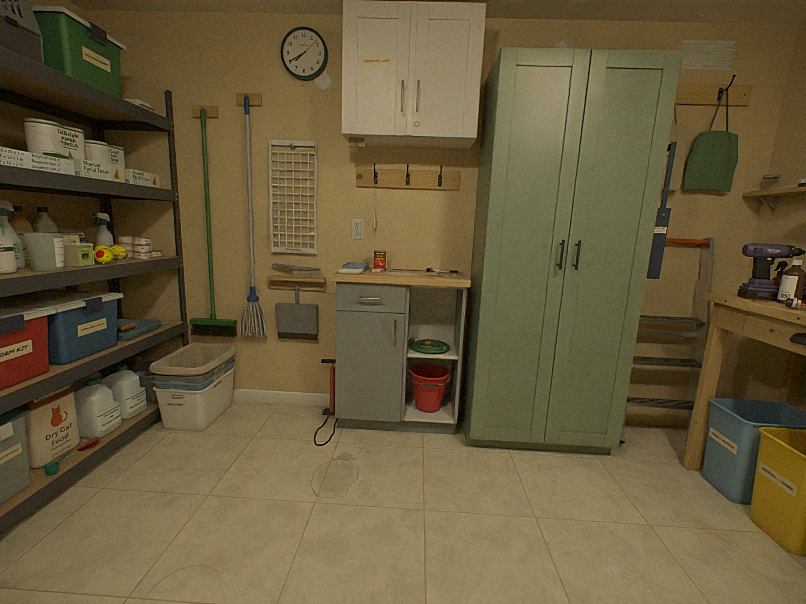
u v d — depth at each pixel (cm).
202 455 189.7
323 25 204.3
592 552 141.4
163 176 223.0
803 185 178.5
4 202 149.5
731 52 198.2
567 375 191.2
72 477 162.1
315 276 225.9
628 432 228.4
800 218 189.3
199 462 184.1
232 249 229.4
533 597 123.1
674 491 177.1
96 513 150.3
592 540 146.9
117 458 184.6
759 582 131.8
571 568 134.3
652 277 183.4
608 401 192.8
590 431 196.3
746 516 163.2
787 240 195.5
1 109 170.7
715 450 179.8
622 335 185.3
